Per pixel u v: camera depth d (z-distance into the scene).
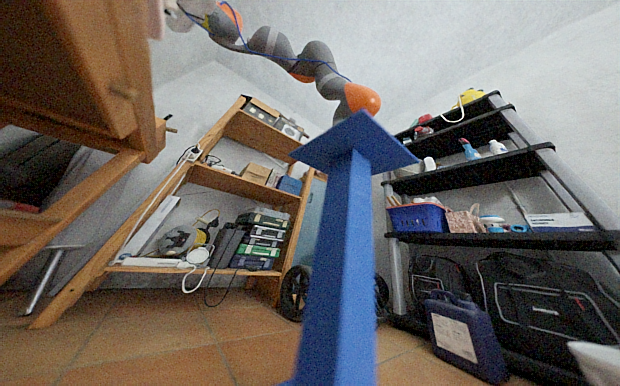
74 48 0.254
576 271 0.639
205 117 1.634
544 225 0.691
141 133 0.573
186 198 1.291
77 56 0.266
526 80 1.407
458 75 1.816
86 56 0.269
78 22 0.233
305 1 1.418
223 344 0.546
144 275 1.013
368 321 0.313
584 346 0.445
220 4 0.615
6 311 0.581
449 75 1.830
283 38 0.717
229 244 0.969
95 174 0.587
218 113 1.740
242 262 0.999
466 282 0.888
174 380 0.387
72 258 0.879
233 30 0.680
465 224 0.878
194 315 0.725
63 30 0.232
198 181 1.244
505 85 1.511
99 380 0.364
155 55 1.189
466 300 0.660
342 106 0.713
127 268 0.664
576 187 0.681
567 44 1.325
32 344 0.444
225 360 0.475
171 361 0.444
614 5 1.240
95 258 0.625
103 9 0.249
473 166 1.033
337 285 0.317
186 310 0.765
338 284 0.317
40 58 0.290
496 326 0.666
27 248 0.458
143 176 1.181
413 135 1.589
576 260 0.813
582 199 0.655
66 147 0.873
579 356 0.401
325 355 0.267
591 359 0.379
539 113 1.221
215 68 1.935
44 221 0.462
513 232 0.738
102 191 0.601
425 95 2.069
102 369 0.393
